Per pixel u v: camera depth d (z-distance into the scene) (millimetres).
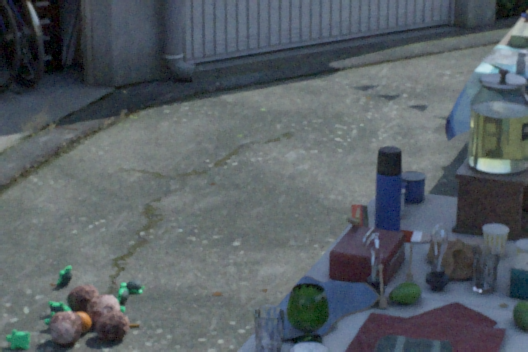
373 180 6169
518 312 2981
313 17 8755
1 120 7154
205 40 8304
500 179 3485
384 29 9172
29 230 5543
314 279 3276
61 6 8391
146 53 7889
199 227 5579
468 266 3254
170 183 6131
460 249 3286
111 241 5425
